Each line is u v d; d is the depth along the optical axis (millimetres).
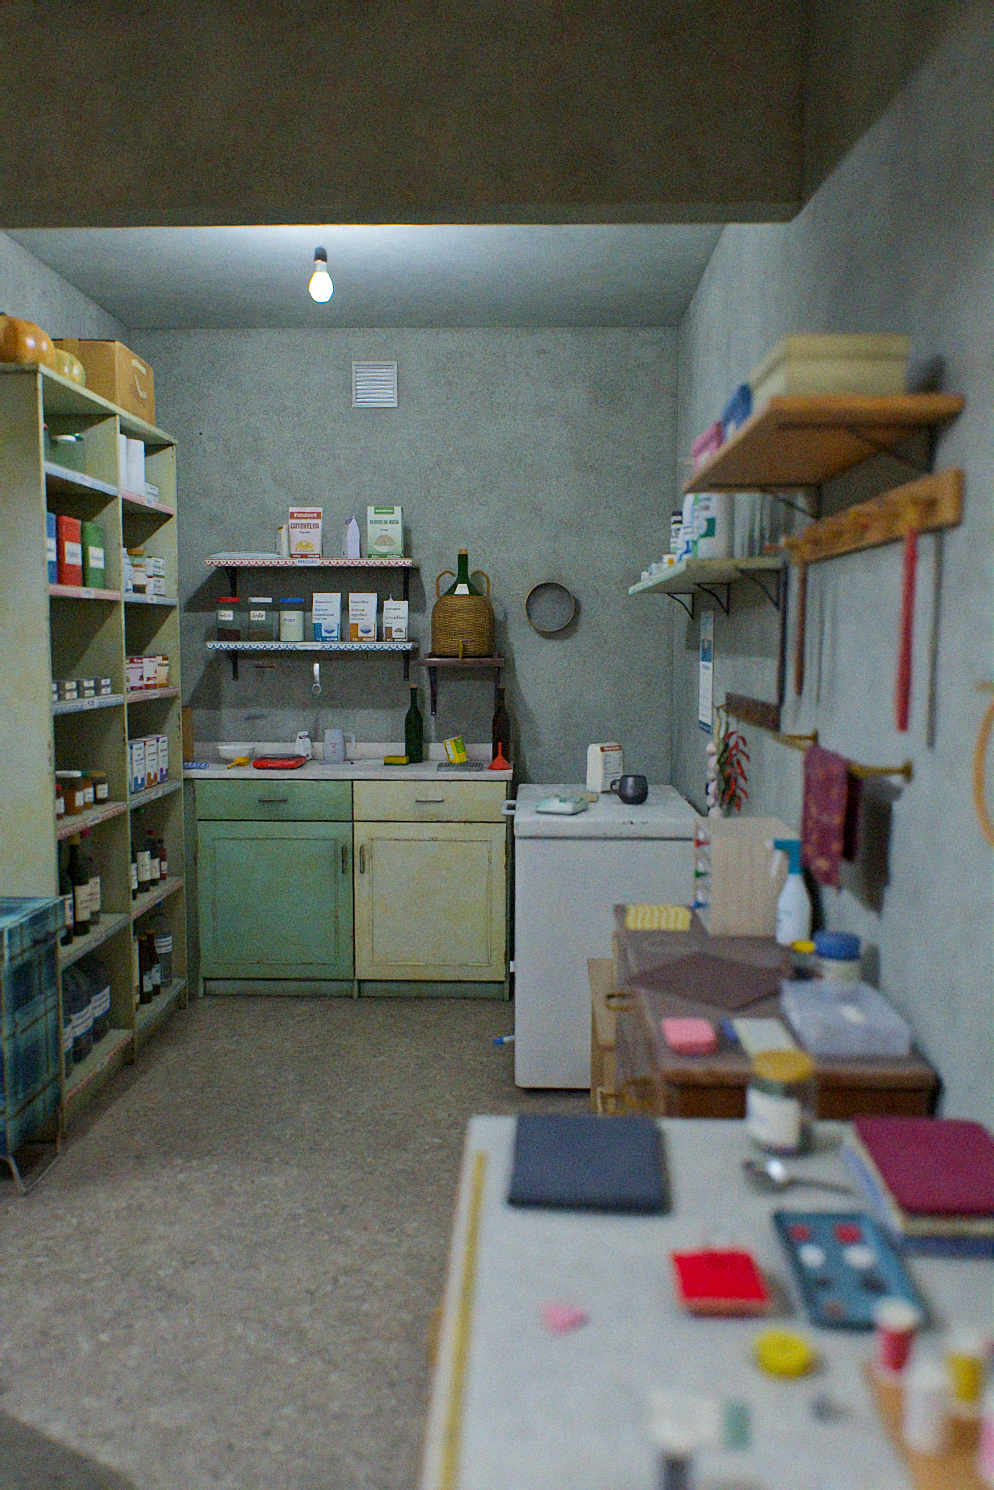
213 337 4562
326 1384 2127
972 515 1473
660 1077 1647
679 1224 1221
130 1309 2361
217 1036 3972
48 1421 2024
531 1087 3516
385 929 4334
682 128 2419
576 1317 1044
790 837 2228
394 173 2443
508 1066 3702
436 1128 3234
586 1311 1063
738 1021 1741
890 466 1814
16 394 2964
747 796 2862
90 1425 2014
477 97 2424
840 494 2109
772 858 2225
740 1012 1789
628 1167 1307
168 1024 4093
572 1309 1057
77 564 3319
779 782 2617
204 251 3642
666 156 2425
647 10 2399
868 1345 1013
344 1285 2451
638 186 2432
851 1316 1051
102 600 3555
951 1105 1536
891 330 1812
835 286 2152
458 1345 1010
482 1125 1467
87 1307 2368
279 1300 2395
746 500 3044
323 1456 1940
